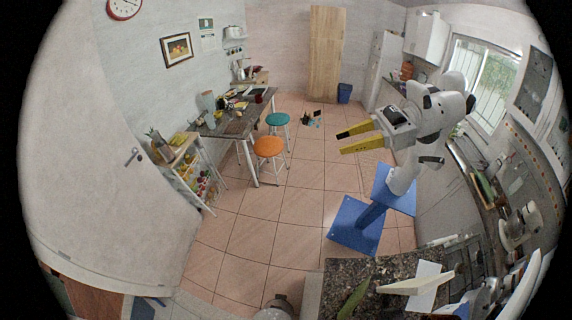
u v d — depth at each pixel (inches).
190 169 39.18
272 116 70.48
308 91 113.69
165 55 26.70
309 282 24.73
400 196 29.24
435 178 38.71
